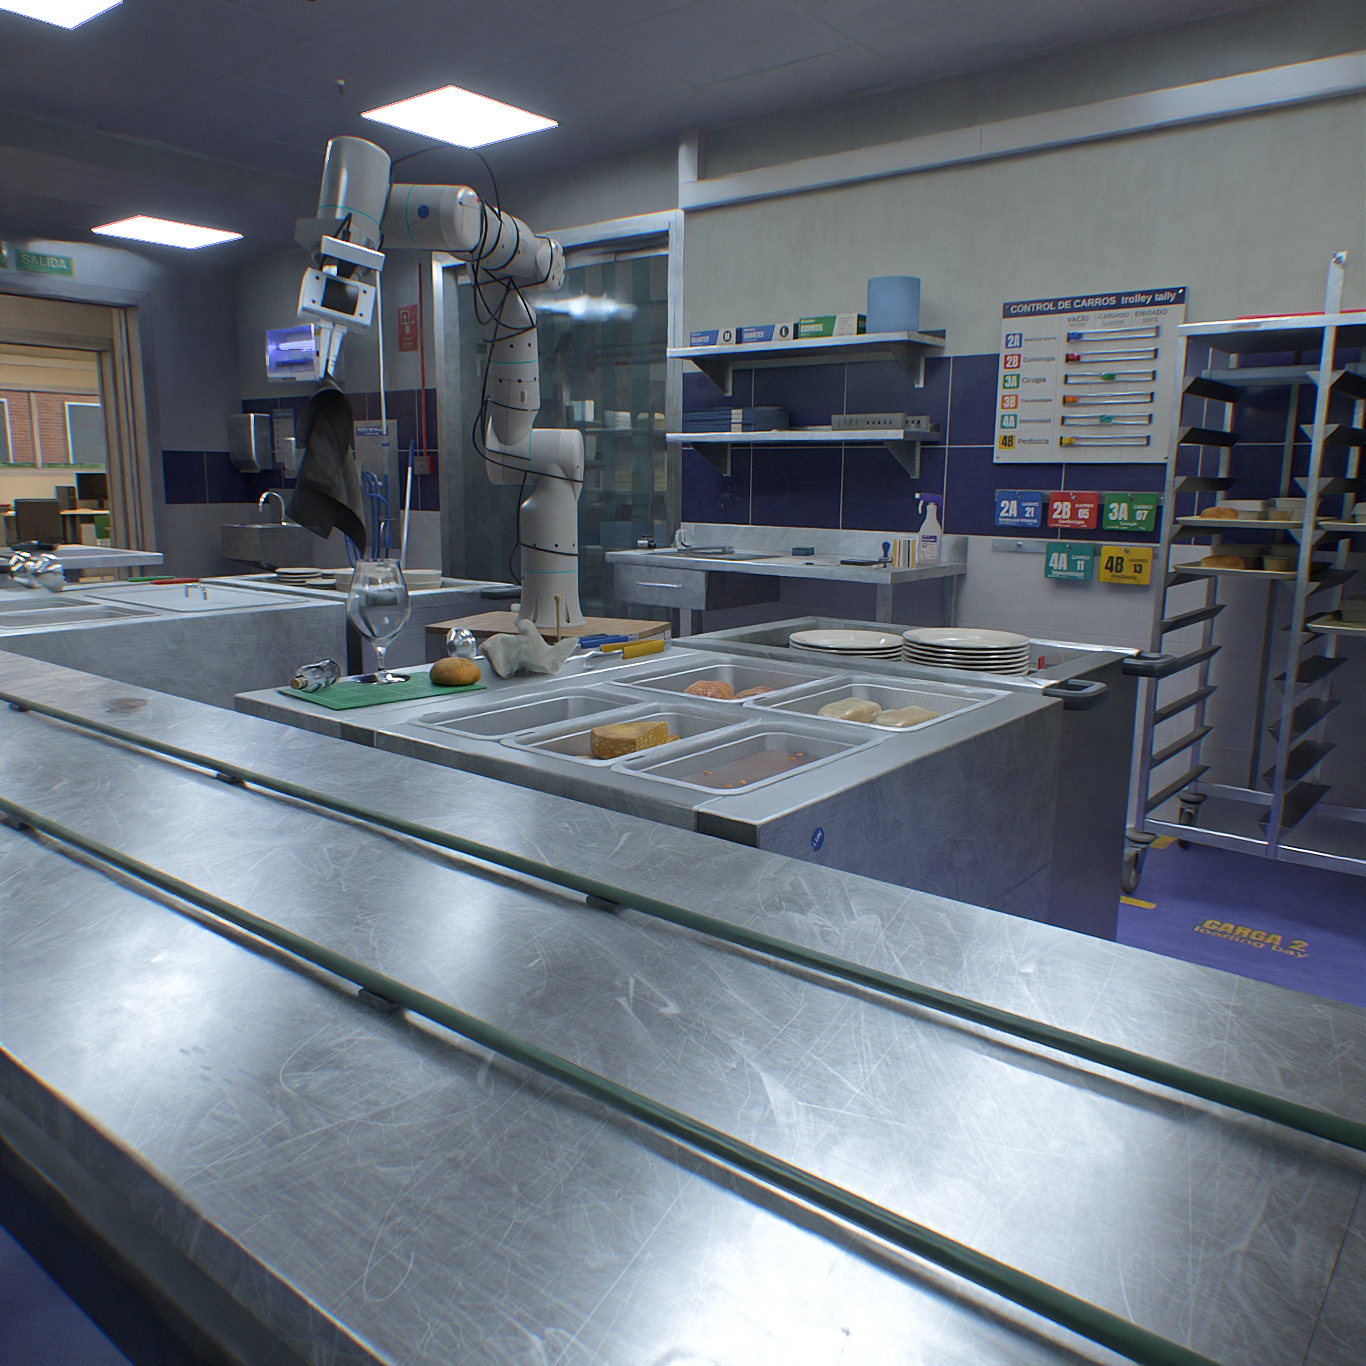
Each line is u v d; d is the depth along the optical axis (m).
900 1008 0.672
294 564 6.795
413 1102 0.567
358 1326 0.418
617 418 8.281
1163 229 3.617
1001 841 1.505
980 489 4.127
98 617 2.574
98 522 9.477
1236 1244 0.468
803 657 1.986
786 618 4.748
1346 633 2.915
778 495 4.688
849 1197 0.471
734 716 1.480
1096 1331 0.404
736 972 0.719
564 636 2.306
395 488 6.287
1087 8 3.447
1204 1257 0.460
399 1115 0.555
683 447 4.969
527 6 3.476
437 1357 0.404
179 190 5.208
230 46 3.830
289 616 2.610
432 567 6.184
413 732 1.372
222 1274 0.477
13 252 6.040
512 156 5.127
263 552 6.626
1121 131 3.622
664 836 0.987
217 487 7.100
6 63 4.012
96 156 4.782
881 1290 0.439
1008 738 1.479
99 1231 0.516
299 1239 0.465
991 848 1.480
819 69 3.988
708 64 3.951
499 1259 0.454
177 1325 0.466
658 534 8.272
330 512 1.811
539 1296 0.434
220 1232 0.473
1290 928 3.071
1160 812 3.877
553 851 0.945
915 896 0.852
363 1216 0.480
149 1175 0.511
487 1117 0.554
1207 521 3.086
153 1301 0.479
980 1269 0.432
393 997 0.657
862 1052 0.621
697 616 4.953
